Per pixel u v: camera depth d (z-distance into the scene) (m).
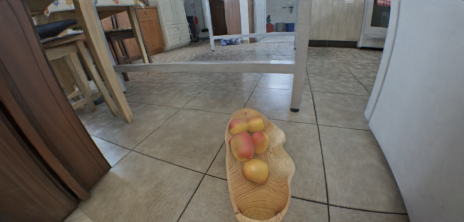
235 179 0.380
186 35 3.532
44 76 0.293
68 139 0.354
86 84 1.061
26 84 0.257
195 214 0.351
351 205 0.317
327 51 1.755
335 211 0.314
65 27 0.560
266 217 0.279
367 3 1.491
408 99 0.297
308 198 0.352
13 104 0.223
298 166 0.438
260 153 0.466
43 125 0.297
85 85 1.056
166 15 2.876
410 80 0.290
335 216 0.305
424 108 0.238
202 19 4.484
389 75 0.385
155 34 2.797
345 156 0.443
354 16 1.650
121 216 0.352
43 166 0.298
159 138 0.621
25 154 0.258
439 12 0.189
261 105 0.772
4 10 0.204
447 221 0.158
